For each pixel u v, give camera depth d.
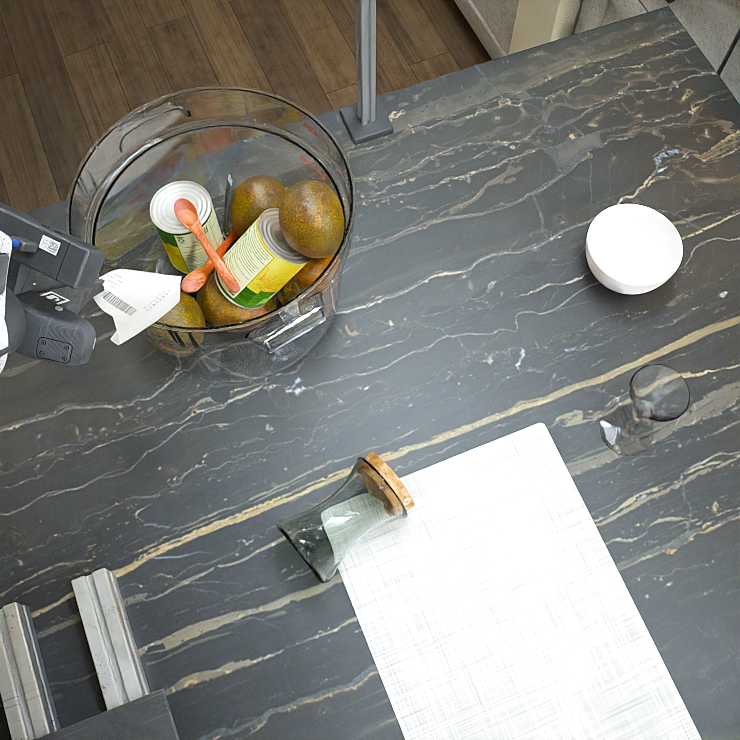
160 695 0.876
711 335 1.083
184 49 2.335
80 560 0.975
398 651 0.936
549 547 0.979
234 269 0.975
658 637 0.942
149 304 0.788
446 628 0.945
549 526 0.988
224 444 1.029
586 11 1.678
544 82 1.238
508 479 1.010
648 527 0.990
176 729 0.906
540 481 1.009
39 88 2.286
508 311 1.096
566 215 1.151
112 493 1.005
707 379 1.060
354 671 0.930
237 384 1.058
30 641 0.925
